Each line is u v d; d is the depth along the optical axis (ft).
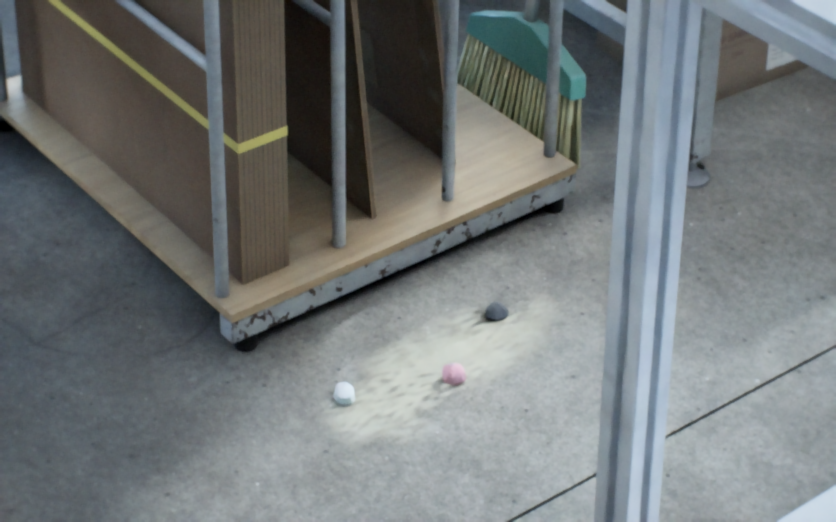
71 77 10.048
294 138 10.035
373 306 9.519
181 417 8.857
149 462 8.620
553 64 9.920
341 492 8.490
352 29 9.176
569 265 9.811
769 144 10.711
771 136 10.774
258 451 8.687
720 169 10.511
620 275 6.245
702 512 8.437
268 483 8.527
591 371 9.163
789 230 10.082
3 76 10.422
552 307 9.539
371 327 9.391
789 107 11.011
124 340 9.281
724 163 10.557
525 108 10.550
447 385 9.061
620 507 6.591
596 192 10.320
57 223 10.010
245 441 8.737
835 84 11.211
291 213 9.724
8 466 8.587
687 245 9.963
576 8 10.708
